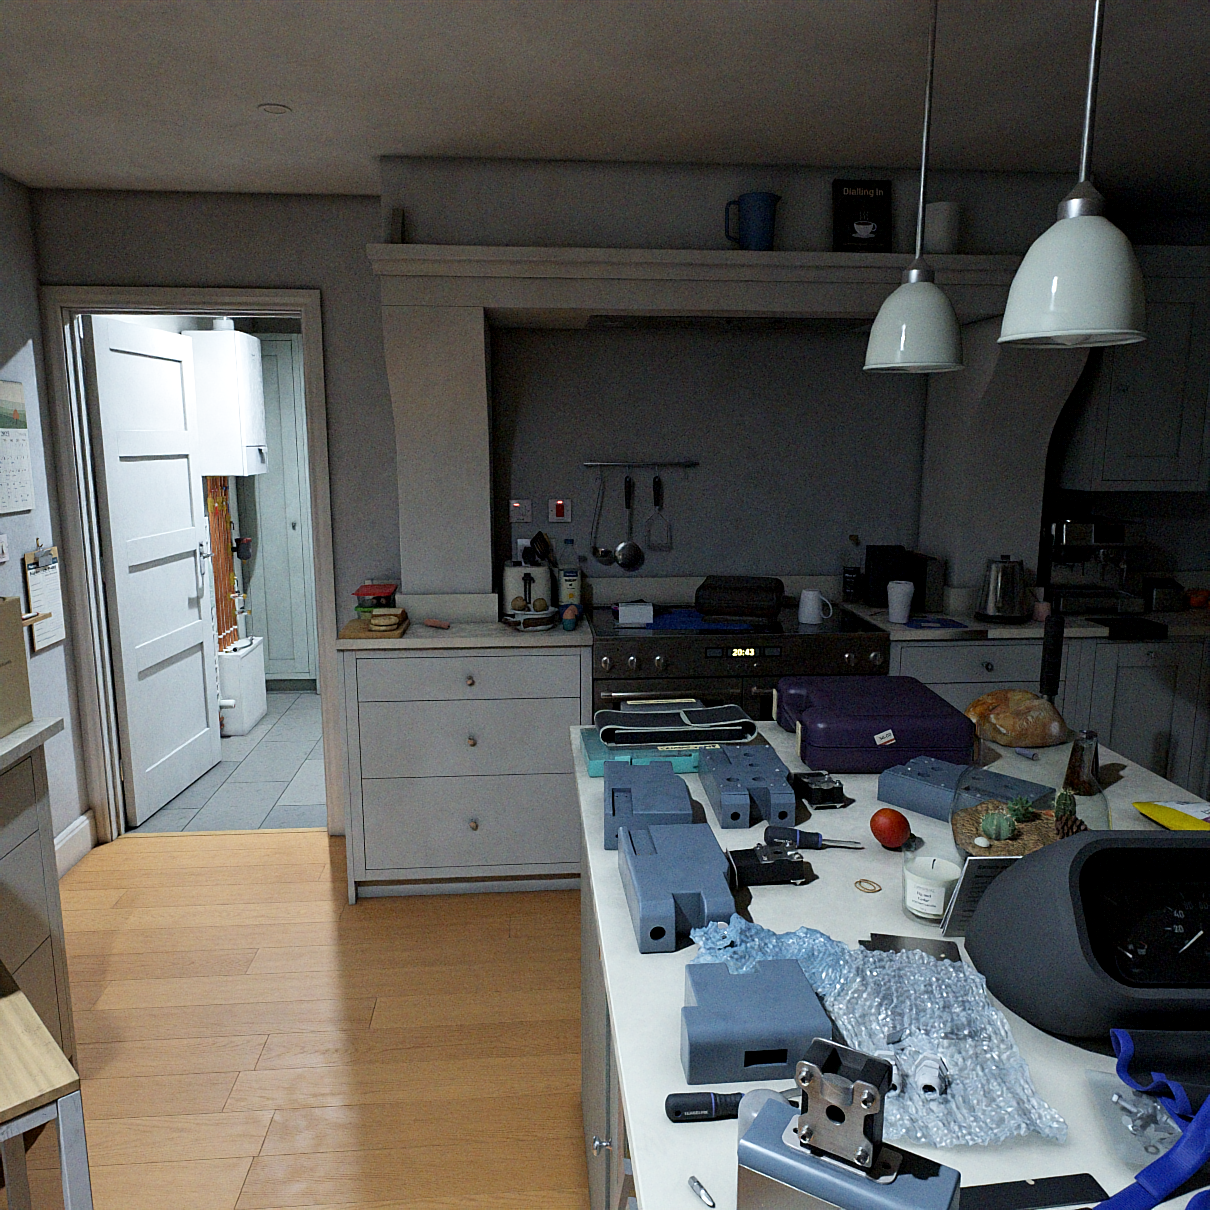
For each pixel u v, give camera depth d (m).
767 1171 0.687
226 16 1.945
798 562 3.754
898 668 3.232
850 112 2.510
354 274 3.427
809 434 3.669
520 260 2.870
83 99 2.424
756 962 1.062
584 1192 1.990
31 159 2.950
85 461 3.505
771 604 3.253
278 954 2.903
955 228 2.971
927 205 2.975
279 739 4.969
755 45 2.083
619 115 2.537
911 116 2.541
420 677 3.096
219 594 5.251
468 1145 2.121
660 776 1.626
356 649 3.062
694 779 1.793
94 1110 2.229
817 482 3.705
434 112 2.516
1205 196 3.373
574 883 3.322
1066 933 0.962
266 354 5.469
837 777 1.805
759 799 1.596
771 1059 0.985
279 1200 1.967
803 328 3.470
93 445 3.569
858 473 3.712
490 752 3.161
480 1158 2.083
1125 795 1.717
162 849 3.641
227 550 5.179
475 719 3.137
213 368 4.715
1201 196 3.373
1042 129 2.645
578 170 2.960
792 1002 0.985
